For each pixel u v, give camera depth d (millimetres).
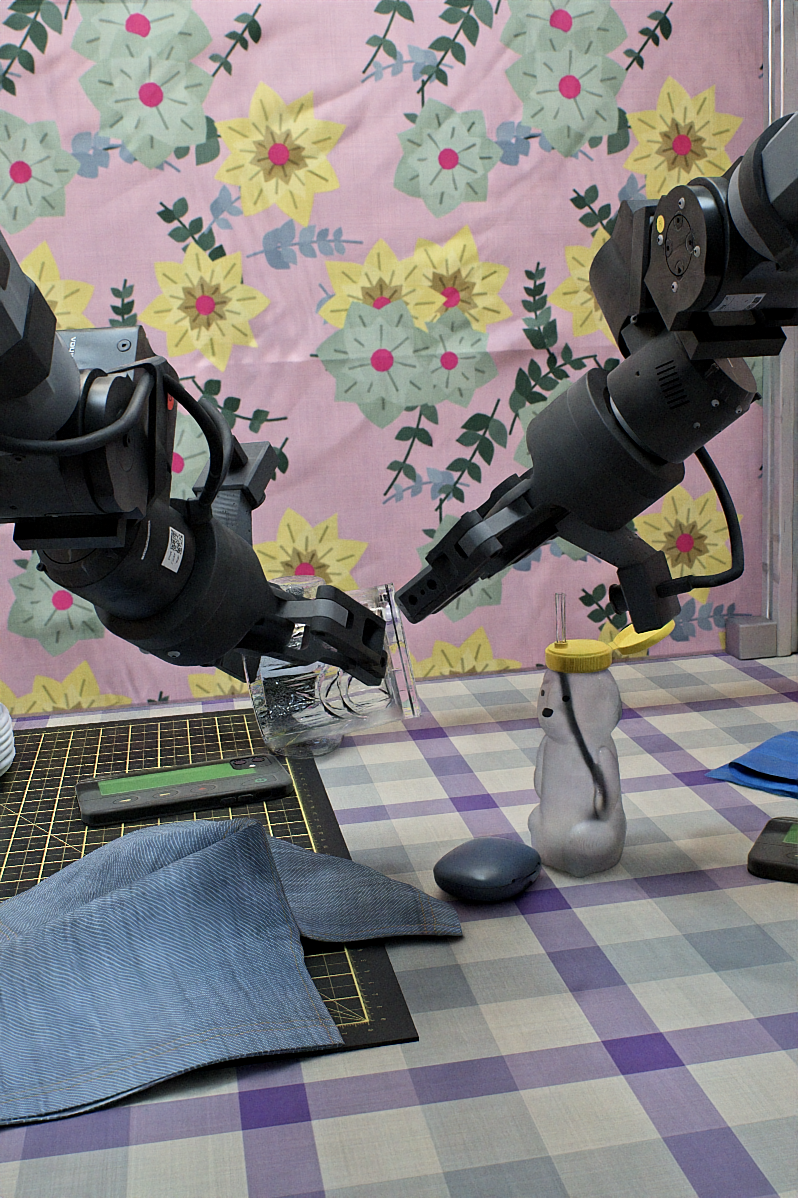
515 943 708
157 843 722
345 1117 556
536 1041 608
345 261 1172
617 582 1277
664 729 1071
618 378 640
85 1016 624
